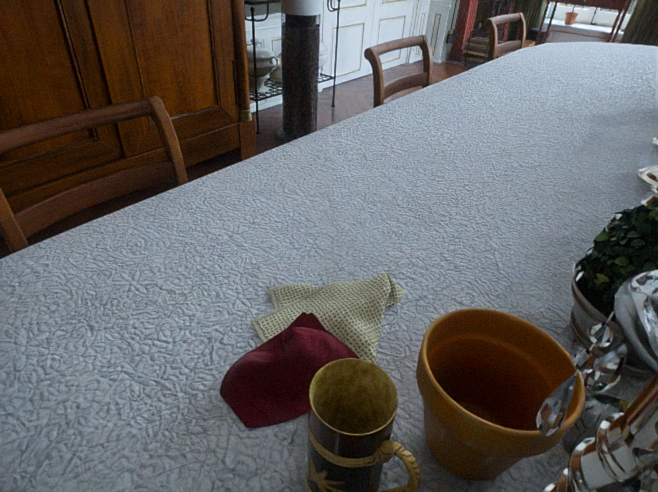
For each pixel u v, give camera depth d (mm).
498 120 1305
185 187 882
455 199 900
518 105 1433
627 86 1692
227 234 758
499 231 809
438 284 677
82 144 1911
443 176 983
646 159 1117
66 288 628
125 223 766
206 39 2165
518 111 1383
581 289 621
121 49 1857
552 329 610
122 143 2032
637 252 486
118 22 1804
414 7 4573
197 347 555
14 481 414
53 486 412
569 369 397
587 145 1176
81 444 446
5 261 671
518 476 440
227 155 2736
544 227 827
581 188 967
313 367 502
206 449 448
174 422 470
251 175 937
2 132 713
